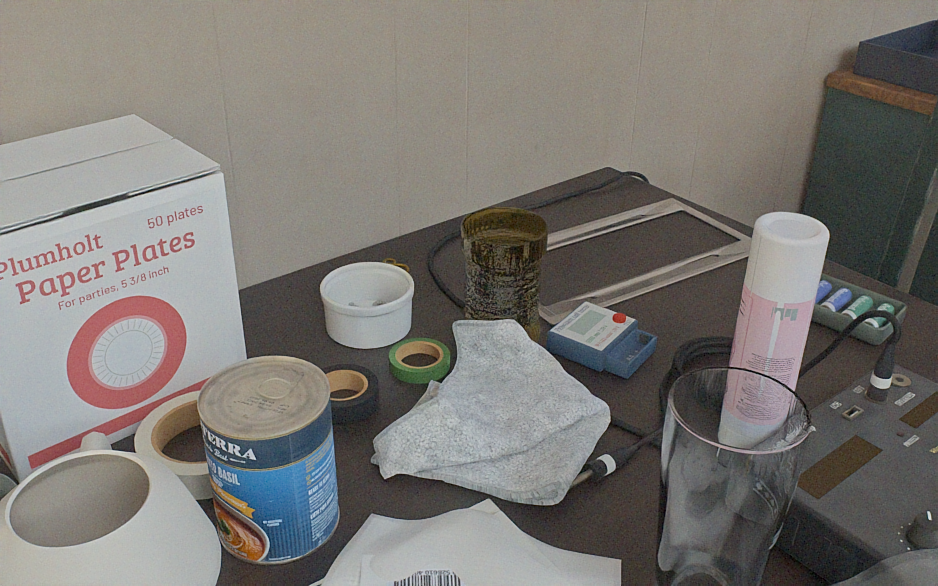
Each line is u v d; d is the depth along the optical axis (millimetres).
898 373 739
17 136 775
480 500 681
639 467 714
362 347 853
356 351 851
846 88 1524
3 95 755
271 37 887
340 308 835
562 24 1127
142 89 827
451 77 1049
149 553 497
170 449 727
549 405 738
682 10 1260
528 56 1112
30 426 677
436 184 1098
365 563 598
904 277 1232
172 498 528
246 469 583
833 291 946
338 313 842
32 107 774
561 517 666
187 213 702
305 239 1007
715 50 1343
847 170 1577
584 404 739
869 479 628
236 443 574
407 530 638
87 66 789
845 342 873
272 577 614
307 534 623
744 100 1441
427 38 1006
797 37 1466
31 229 624
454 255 1020
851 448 656
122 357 709
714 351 850
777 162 1577
